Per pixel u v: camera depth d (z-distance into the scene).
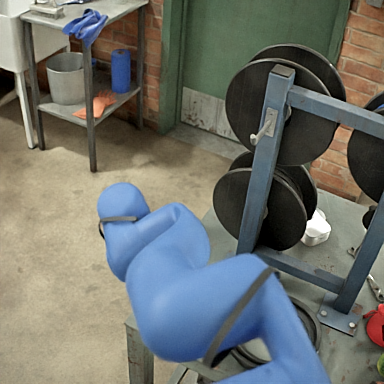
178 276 0.477
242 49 2.696
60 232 2.444
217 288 0.454
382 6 2.045
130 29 2.781
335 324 1.124
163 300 0.451
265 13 2.504
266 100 0.921
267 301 0.450
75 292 2.181
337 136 2.548
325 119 0.940
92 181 2.747
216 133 3.126
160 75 2.859
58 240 2.404
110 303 2.154
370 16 2.100
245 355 1.016
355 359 1.059
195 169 2.890
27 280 2.204
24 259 2.294
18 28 2.401
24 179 2.718
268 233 1.187
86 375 1.880
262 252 1.173
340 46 2.248
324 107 0.876
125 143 3.029
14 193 2.627
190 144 3.067
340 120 0.875
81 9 2.433
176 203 0.714
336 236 1.349
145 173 2.831
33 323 2.036
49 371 1.875
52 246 2.371
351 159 0.962
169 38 2.681
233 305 0.449
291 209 1.110
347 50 2.252
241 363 1.011
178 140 3.090
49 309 2.099
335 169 2.670
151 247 0.582
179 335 0.440
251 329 0.457
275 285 0.459
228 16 2.616
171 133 3.132
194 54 2.863
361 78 2.299
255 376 0.418
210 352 0.441
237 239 1.250
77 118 2.638
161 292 0.460
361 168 0.962
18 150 2.909
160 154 2.971
